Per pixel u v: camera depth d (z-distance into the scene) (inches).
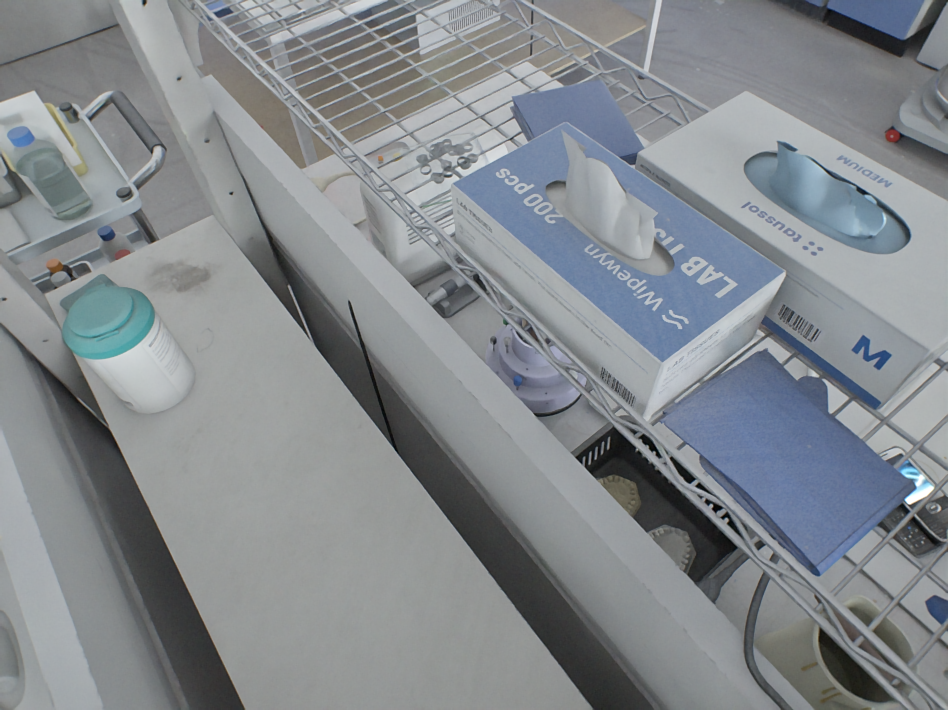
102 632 25.39
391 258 38.43
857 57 111.20
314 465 34.54
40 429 33.29
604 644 31.87
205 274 42.92
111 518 37.54
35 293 40.24
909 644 22.18
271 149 35.44
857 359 17.00
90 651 23.45
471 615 29.82
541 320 18.85
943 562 30.16
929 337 15.40
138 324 32.58
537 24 28.92
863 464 16.16
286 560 31.65
